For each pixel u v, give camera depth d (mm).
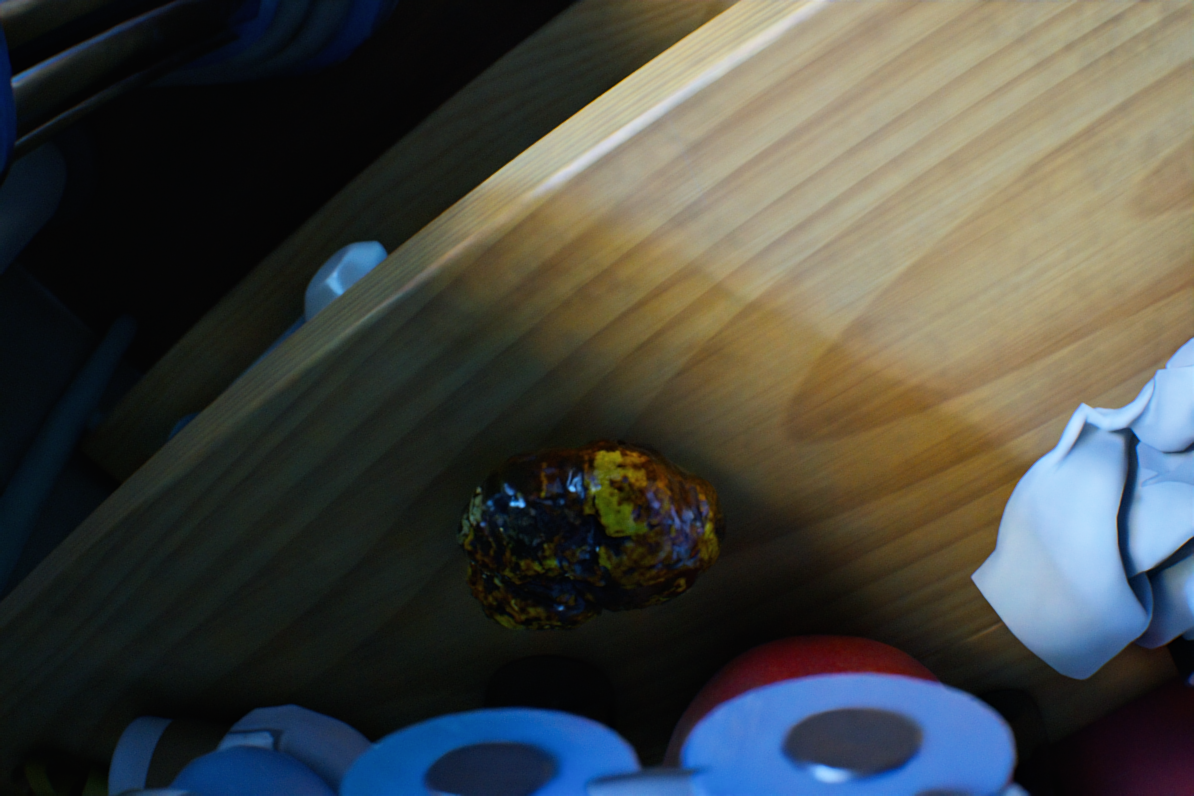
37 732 303
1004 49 141
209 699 273
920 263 170
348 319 184
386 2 752
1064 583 173
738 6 159
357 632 245
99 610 243
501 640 246
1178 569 214
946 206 162
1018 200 160
